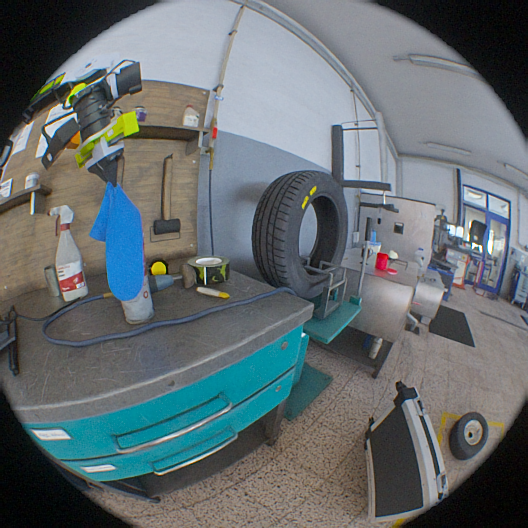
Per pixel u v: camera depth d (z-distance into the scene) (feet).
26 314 0.565
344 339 4.856
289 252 2.110
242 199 3.137
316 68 3.310
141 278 0.935
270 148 3.221
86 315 0.918
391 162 11.693
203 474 1.331
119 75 0.276
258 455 2.030
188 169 2.230
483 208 7.215
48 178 0.822
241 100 2.413
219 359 0.874
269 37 1.896
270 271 2.328
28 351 0.323
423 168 11.420
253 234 2.290
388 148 10.614
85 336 0.723
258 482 1.481
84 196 1.326
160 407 0.696
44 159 0.263
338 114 4.648
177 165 2.098
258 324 1.138
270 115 2.947
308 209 4.548
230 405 0.905
